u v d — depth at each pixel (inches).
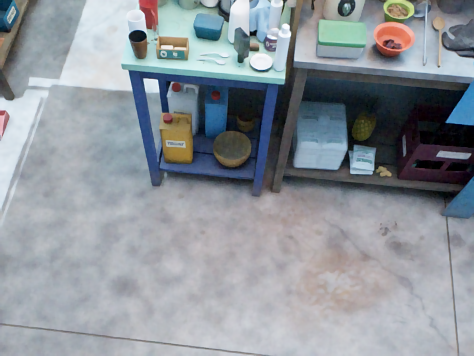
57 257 91.20
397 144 94.16
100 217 94.86
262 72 67.52
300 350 84.03
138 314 86.59
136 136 103.19
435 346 84.47
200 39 70.13
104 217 94.87
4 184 97.93
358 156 90.50
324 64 65.73
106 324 85.78
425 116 88.55
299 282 89.36
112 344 84.28
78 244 92.36
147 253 91.66
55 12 118.93
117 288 88.65
